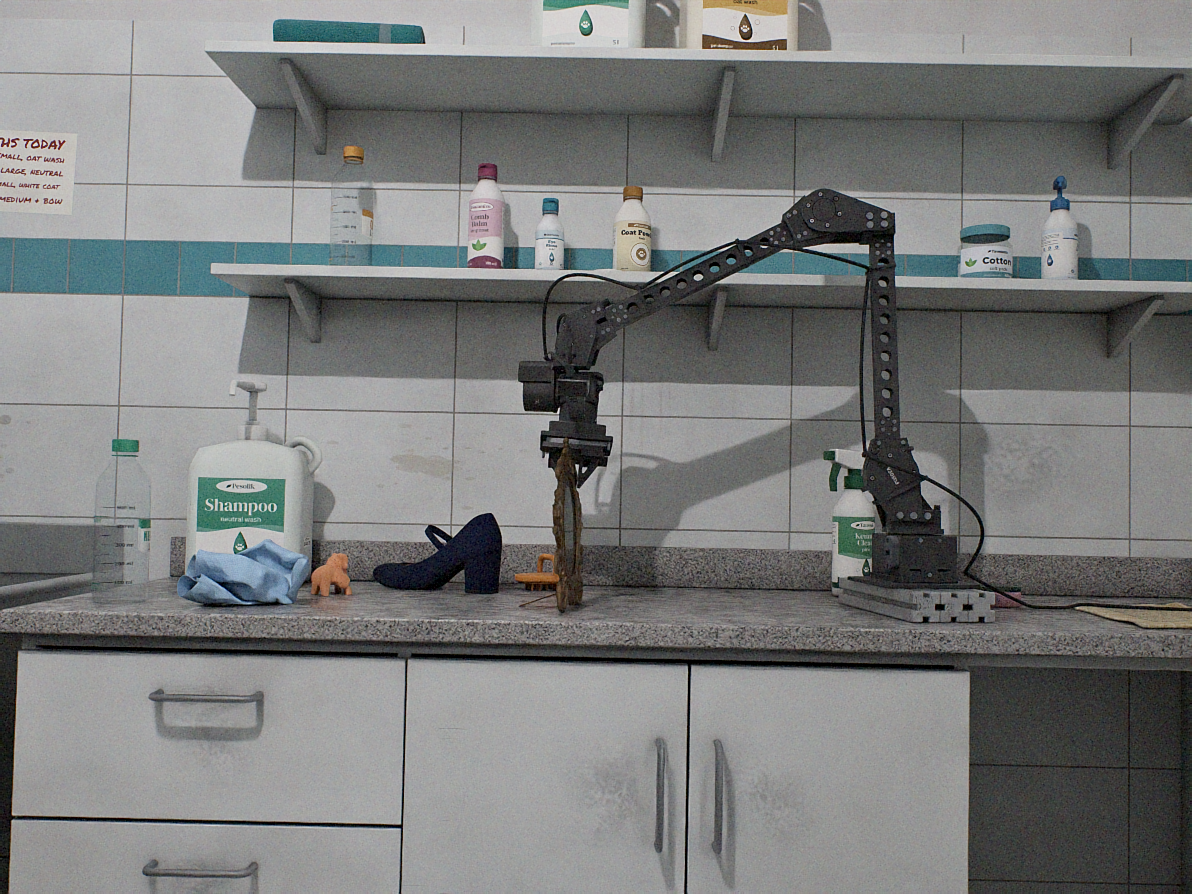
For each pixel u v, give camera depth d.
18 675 1.415
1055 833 1.926
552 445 1.591
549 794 1.404
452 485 1.958
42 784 1.409
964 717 1.403
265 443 1.813
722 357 1.963
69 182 1.983
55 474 1.964
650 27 1.996
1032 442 1.952
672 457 1.957
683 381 1.961
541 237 1.850
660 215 1.973
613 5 1.789
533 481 1.957
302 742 1.409
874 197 1.971
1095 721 1.933
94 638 1.434
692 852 1.399
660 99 1.897
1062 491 1.949
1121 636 1.384
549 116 1.981
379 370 1.967
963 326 1.961
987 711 1.935
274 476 1.790
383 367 1.967
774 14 1.798
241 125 1.985
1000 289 1.765
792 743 1.404
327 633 1.392
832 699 1.405
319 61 1.758
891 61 1.717
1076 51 1.978
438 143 1.981
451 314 1.969
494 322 1.968
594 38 1.789
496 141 1.981
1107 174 1.969
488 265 1.853
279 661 1.413
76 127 1.988
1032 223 1.967
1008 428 1.954
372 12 2.001
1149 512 1.946
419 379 1.965
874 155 1.974
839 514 1.807
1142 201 1.967
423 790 1.405
